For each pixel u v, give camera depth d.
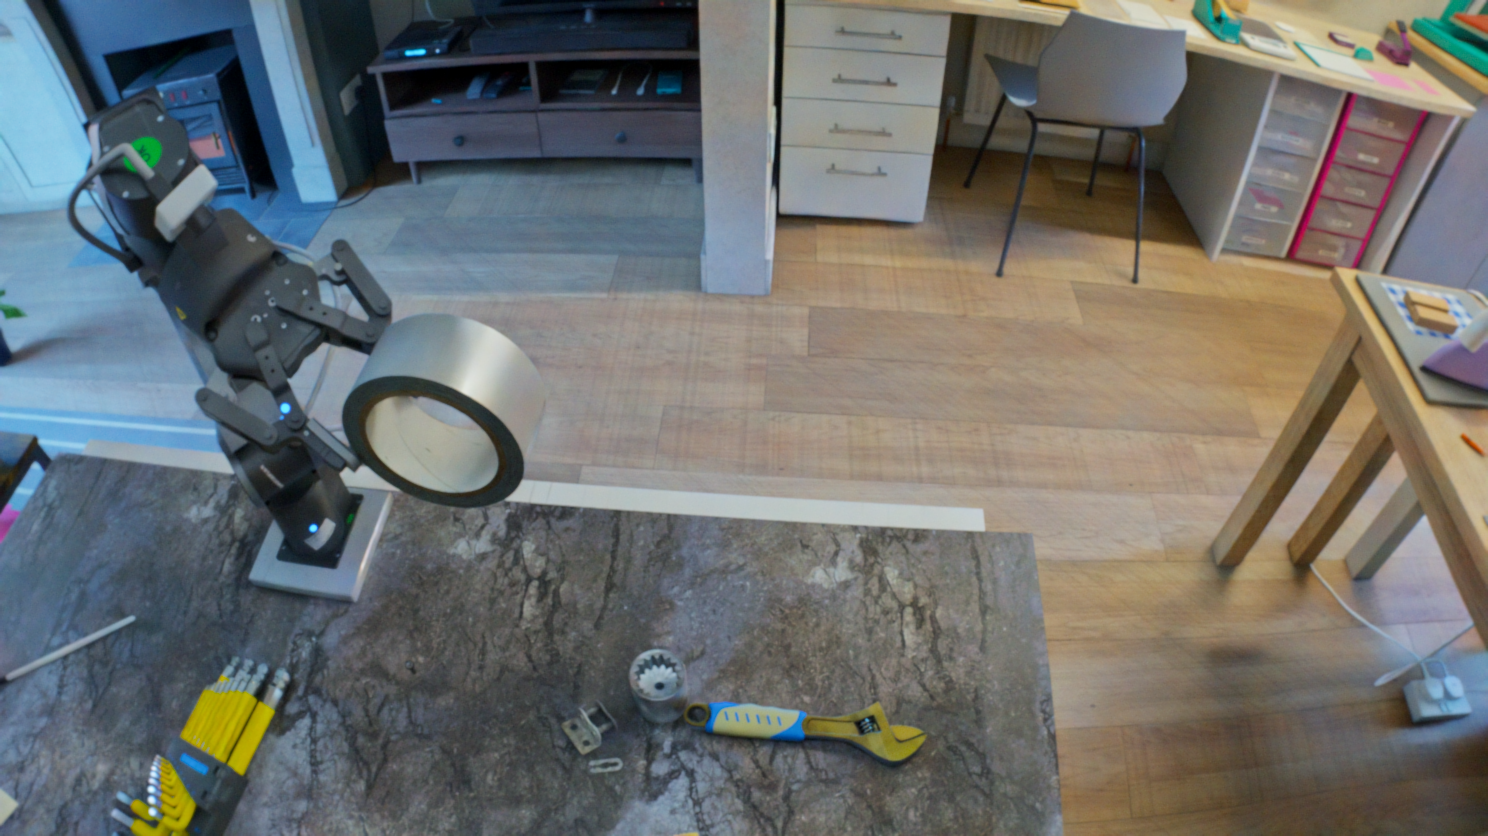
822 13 2.000
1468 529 0.845
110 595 0.783
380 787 0.672
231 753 0.677
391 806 0.660
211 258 0.422
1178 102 2.605
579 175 2.697
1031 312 2.245
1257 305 2.304
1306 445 1.386
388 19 2.584
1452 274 2.305
